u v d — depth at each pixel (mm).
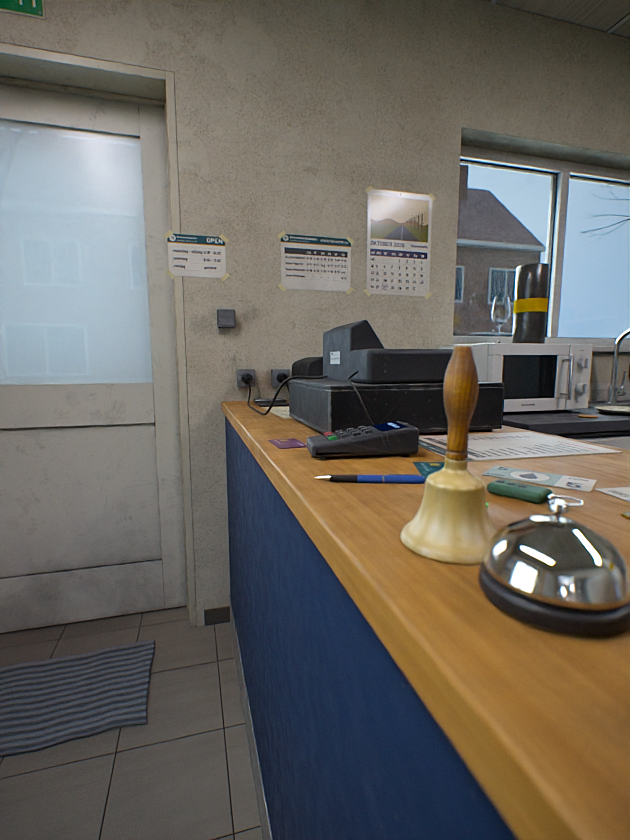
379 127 1721
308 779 536
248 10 1538
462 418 325
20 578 1722
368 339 943
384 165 1746
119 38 1444
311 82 1628
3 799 1076
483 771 178
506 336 2190
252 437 849
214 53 1527
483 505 327
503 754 165
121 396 1736
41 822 1021
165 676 1498
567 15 1847
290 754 644
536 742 164
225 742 1238
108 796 1082
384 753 305
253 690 1085
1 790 1098
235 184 1602
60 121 1561
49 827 1010
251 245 1646
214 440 1704
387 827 305
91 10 1413
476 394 323
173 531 1863
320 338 1767
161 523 1845
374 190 1747
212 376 1670
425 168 1795
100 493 1775
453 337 2075
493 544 267
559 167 2112
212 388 1675
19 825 1015
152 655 1589
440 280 1880
